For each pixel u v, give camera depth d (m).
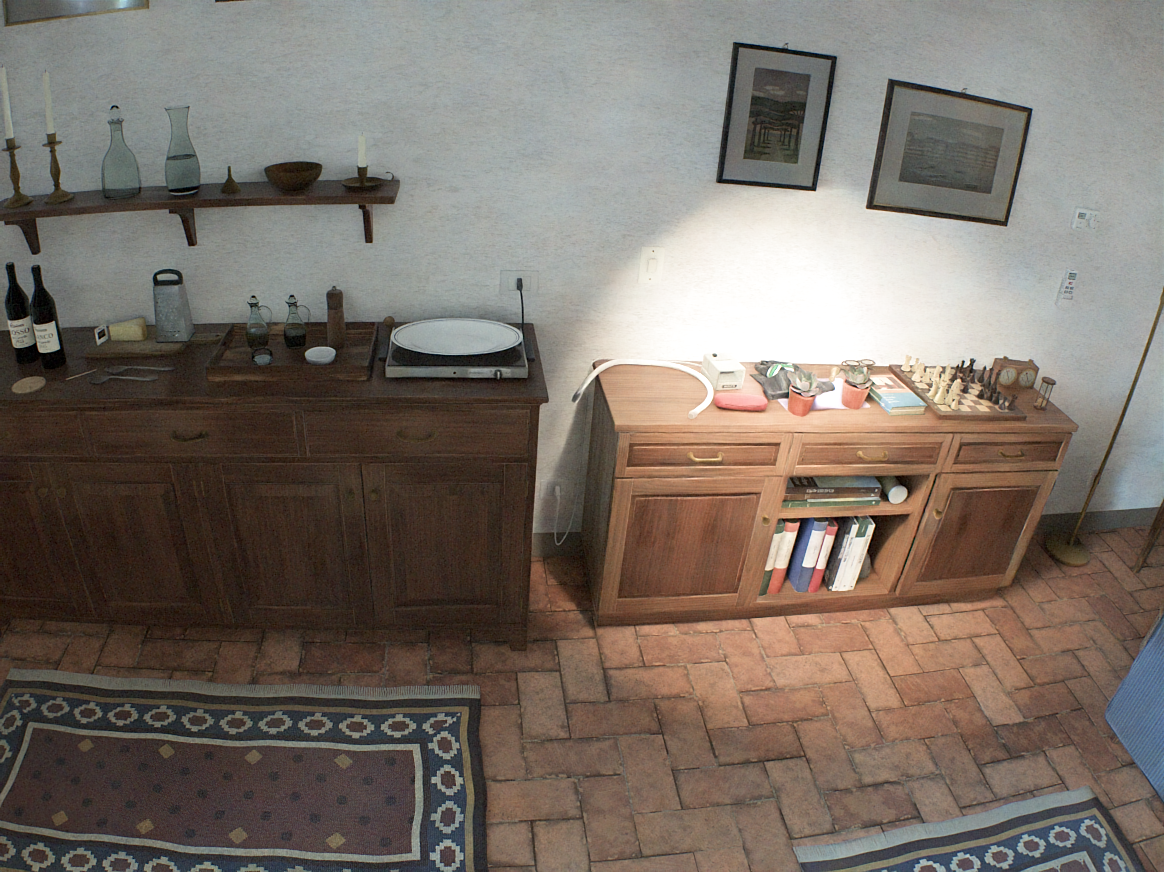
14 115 1.924
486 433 2.108
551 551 2.941
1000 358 2.623
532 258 2.375
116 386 1.958
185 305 2.155
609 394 2.353
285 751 2.085
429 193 2.238
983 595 2.835
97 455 1.996
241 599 2.298
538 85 2.118
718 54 2.121
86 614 2.268
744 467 2.330
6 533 2.087
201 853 1.765
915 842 1.923
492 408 2.071
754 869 1.870
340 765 2.068
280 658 2.399
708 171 2.296
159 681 2.242
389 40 2.005
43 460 1.981
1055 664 2.534
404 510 2.203
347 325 2.286
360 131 2.122
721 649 2.582
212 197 1.984
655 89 2.157
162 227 2.175
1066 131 2.317
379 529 2.224
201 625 2.332
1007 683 2.458
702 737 2.255
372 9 1.956
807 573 2.655
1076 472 3.091
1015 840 1.904
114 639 2.371
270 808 1.917
